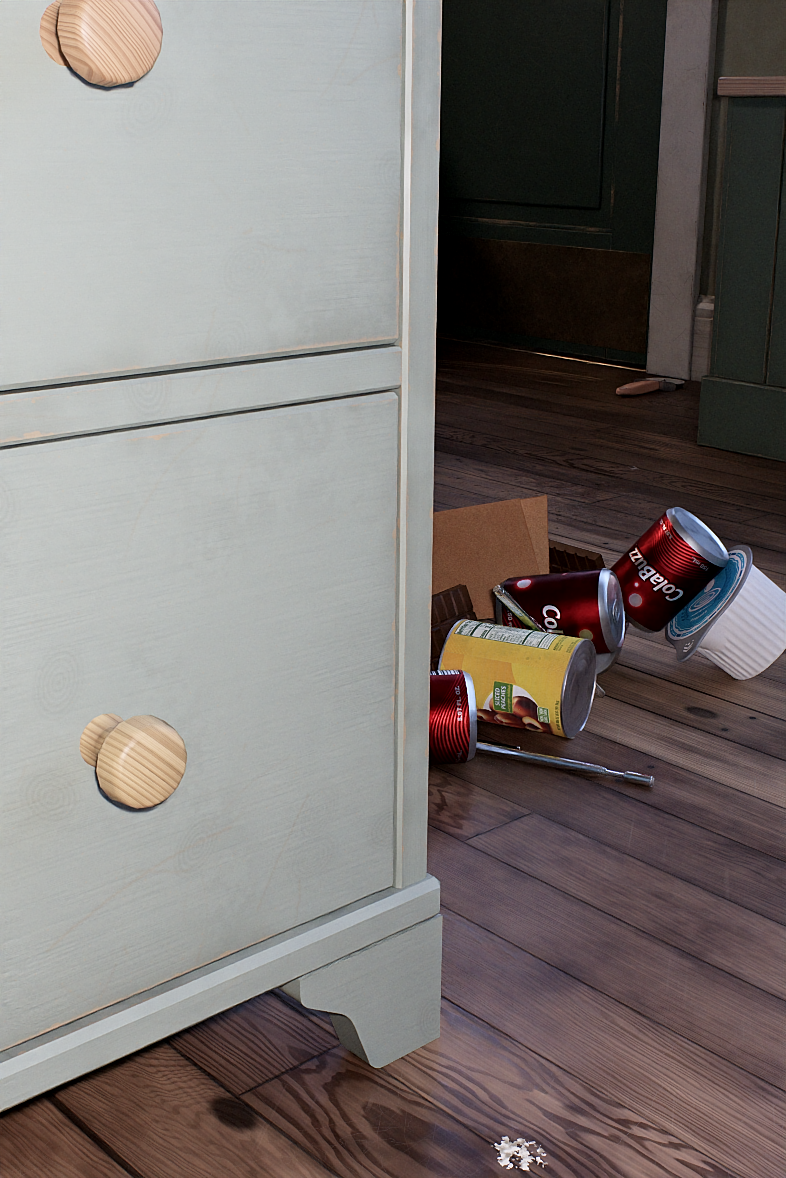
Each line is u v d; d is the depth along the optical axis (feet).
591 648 3.778
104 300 1.793
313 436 2.058
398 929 2.384
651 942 2.824
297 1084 2.401
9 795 1.866
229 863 2.137
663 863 3.124
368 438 2.126
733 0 8.162
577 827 3.279
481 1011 2.602
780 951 2.797
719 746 3.706
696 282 8.664
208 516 1.971
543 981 2.694
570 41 9.120
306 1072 2.431
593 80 9.050
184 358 1.888
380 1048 2.433
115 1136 2.273
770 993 2.662
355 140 1.987
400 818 2.359
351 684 2.216
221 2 1.804
